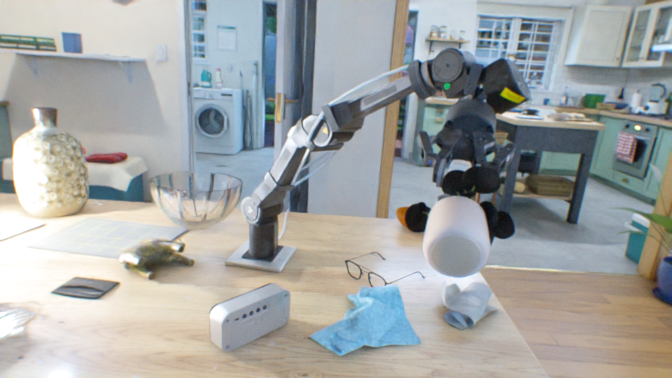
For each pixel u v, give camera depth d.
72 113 3.369
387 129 2.643
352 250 1.158
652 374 1.954
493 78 0.657
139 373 0.661
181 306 0.846
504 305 2.458
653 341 2.208
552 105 5.836
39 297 0.846
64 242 1.086
